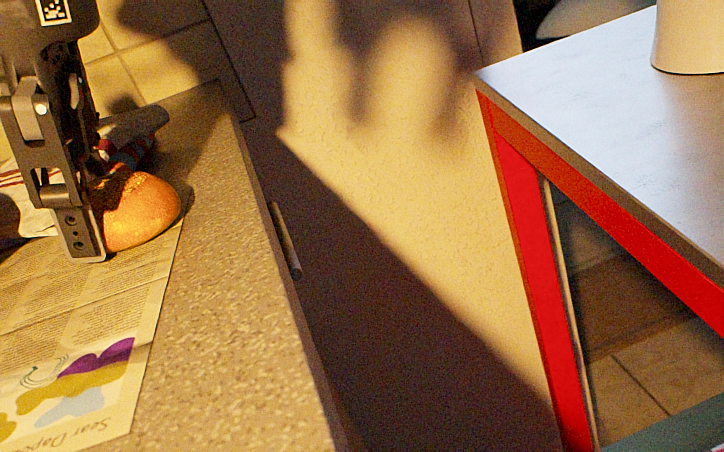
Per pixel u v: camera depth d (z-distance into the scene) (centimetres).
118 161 55.1
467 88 87.4
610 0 224.7
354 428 105.4
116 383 32.6
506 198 82.1
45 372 35.3
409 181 91.5
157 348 34.4
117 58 73.3
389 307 101.0
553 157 59.4
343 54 80.5
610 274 198.8
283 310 34.0
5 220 51.2
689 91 56.3
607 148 52.3
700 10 55.9
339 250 93.6
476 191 95.5
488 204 97.2
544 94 64.3
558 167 59.1
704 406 152.5
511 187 80.2
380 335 103.2
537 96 64.4
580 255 212.1
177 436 28.4
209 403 29.6
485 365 113.0
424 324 104.7
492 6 83.0
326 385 34.2
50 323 39.6
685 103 54.7
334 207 90.1
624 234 50.3
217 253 41.2
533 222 83.6
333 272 95.1
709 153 47.6
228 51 76.4
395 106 85.6
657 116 54.3
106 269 43.5
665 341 172.5
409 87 85.0
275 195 86.8
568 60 69.8
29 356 37.2
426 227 96.0
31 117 35.1
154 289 39.4
